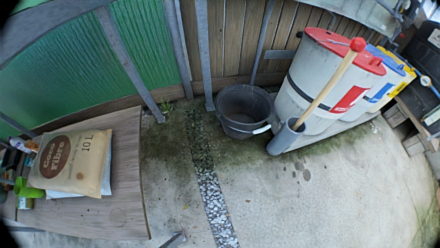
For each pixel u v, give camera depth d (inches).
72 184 10.88
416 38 17.78
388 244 13.51
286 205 23.65
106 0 7.82
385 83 17.42
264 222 21.82
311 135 28.74
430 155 24.91
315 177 26.85
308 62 17.33
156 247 17.78
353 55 8.75
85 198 14.68
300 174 27.39
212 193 25.11
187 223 21.36
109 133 18.05
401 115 30.75
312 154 30.13
